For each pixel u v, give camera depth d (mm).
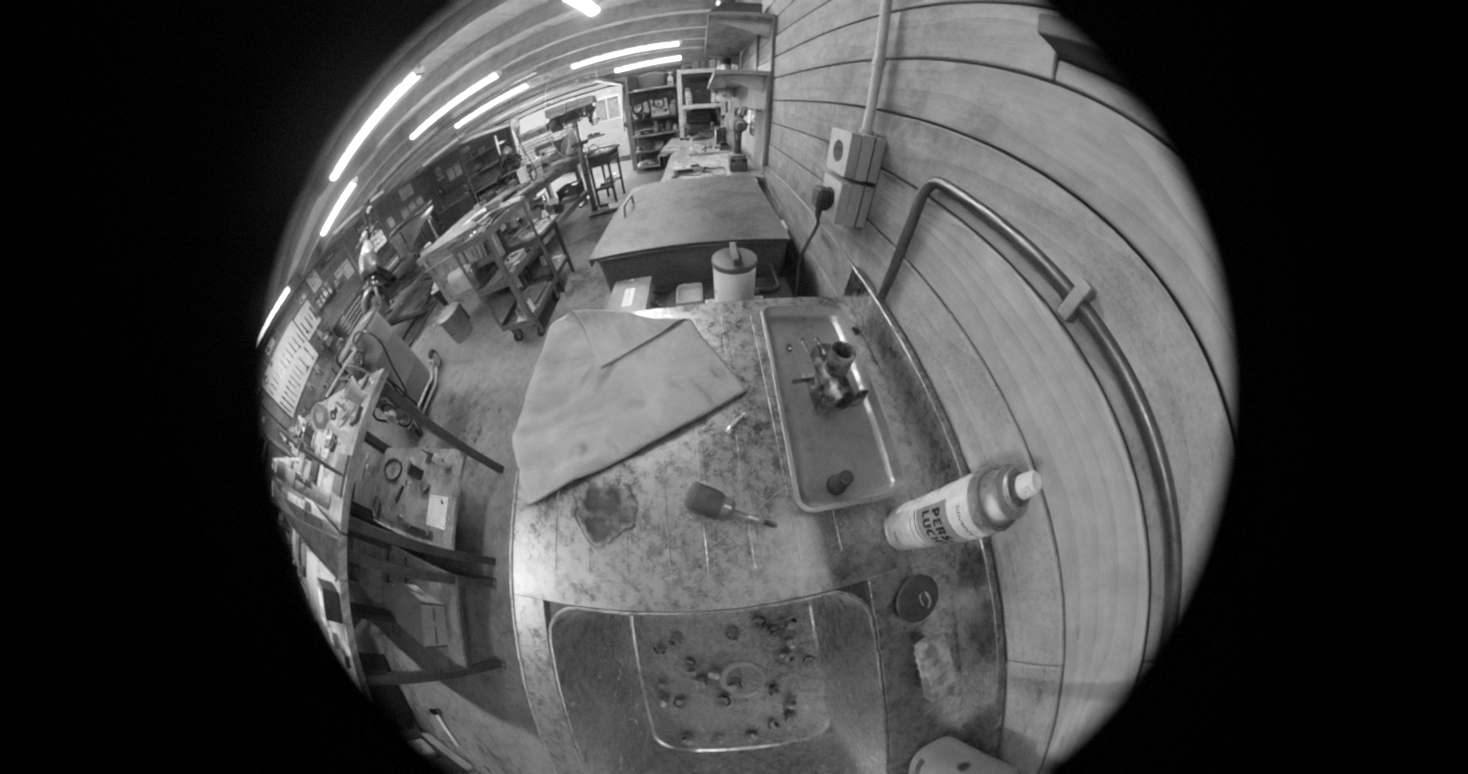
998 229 150
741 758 186
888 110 231
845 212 370
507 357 1531
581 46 857
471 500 980
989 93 86
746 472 305
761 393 365
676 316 441
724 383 366
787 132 615
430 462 781
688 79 1595
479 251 1264
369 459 679
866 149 278
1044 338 142
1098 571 59
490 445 1174
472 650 497
